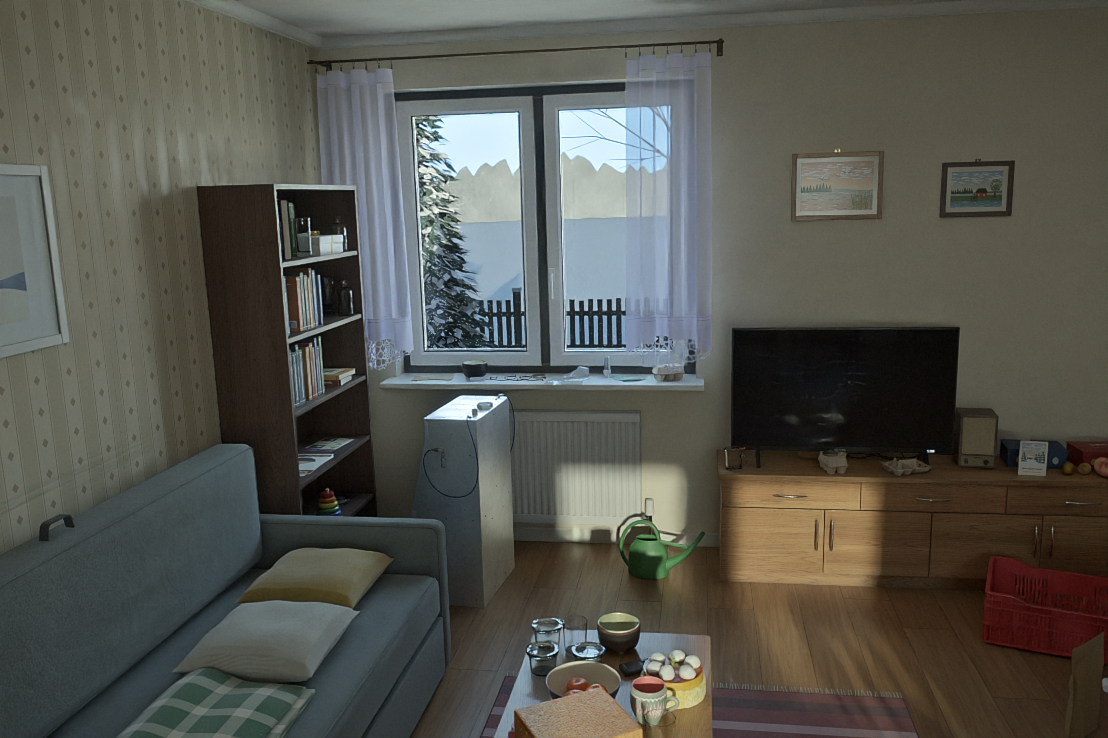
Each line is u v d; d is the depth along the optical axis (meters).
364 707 2.504
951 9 3.895
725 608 3.857
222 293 3.398
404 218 4.574
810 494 3.952
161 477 2.842
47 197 2.546
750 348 4.050
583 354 4.565
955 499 3.861
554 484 4.505
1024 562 3.867
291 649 2.494
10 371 2.448
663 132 4.061
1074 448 3.977
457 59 4.287
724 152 4.182
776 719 3.025
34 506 2.537
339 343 4.197
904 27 3.971
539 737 1.962
